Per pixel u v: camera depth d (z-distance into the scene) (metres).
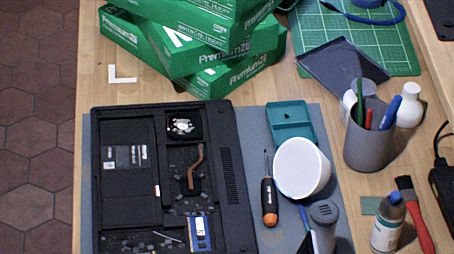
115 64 1.681
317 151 1.397
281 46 1.694
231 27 1.488
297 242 1.392
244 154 1.523
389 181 1.491
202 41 1.543
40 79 2.825
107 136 1.509
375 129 1.532
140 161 1.471
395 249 1.386
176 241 1.366
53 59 2.895
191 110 1.566
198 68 1.576
